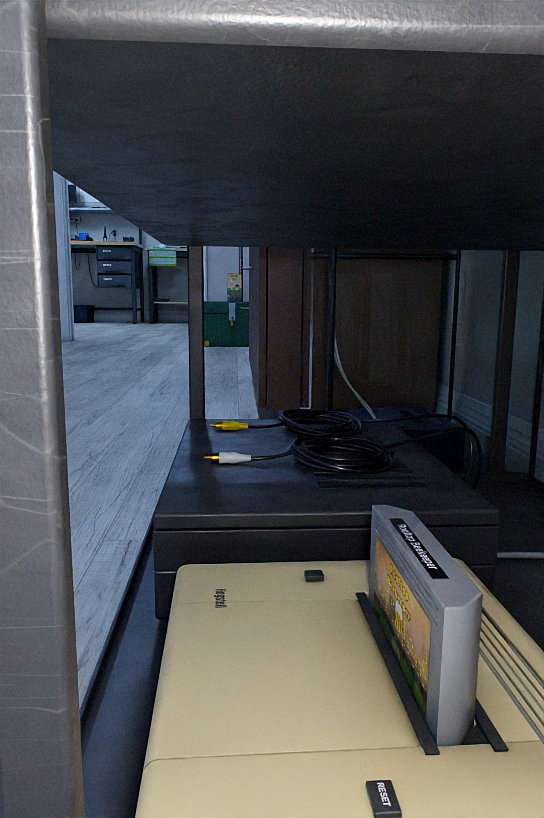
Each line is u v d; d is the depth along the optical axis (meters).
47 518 0.150
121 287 7.168
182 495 0.510
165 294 7.865
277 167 0.297
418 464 0.610
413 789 0.241
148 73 0.171
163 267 7.808
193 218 0.503
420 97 0.189
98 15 0.144
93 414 1.892
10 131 0.135
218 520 0.471
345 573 0.426
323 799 0.236
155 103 0.198
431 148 0.255
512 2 0.148
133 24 0.145
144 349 4.063
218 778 0.245
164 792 0.238
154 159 0.281
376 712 0.285
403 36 0.149
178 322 7.795
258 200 0.402
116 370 2.960
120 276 7.144
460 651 0.259
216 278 4.646
